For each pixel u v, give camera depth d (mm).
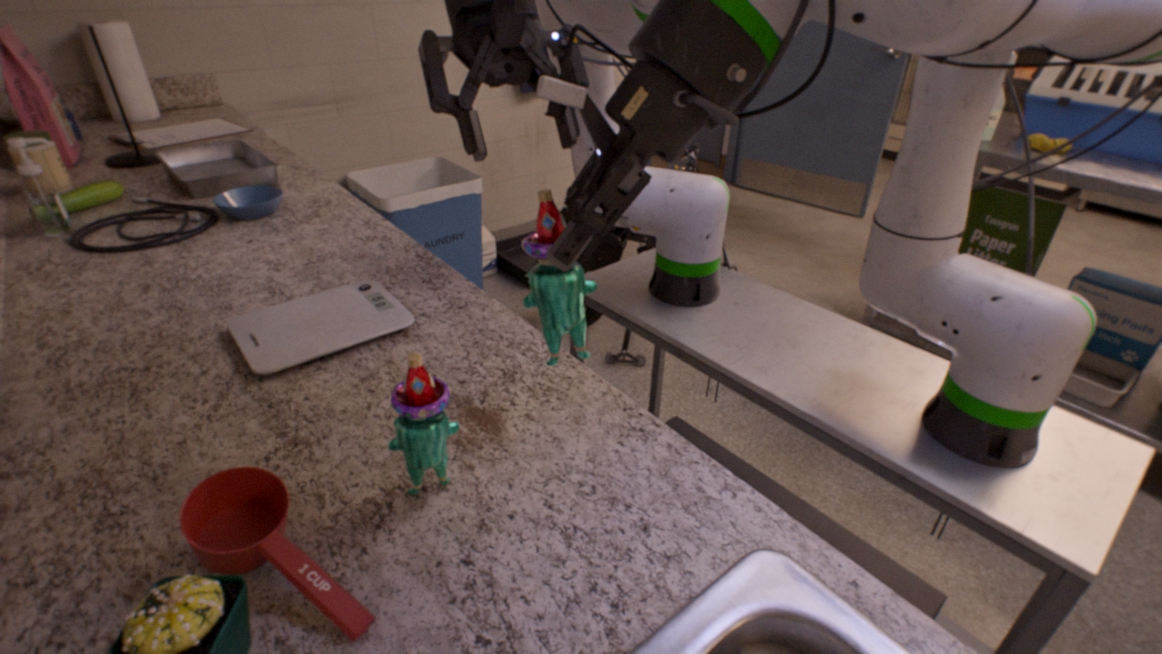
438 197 2364
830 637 487
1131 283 2060
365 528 570
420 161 2673
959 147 786
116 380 758
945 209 826
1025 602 1523
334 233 1168
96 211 1242
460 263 2582
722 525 581
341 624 473
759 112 480
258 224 1199
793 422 979
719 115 434
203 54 2058
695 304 1230
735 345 1113
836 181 3797
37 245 1096
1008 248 2218
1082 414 1882
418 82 2566
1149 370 2068
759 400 1019
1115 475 845
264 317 861
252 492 558
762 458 1947
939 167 803
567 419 710
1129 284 2053
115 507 586
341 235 1160
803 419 963
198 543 529
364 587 517
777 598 512
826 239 3504
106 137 1729
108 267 1025
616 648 475
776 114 3884
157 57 1983
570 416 715
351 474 629
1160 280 3123
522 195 3162
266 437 674
